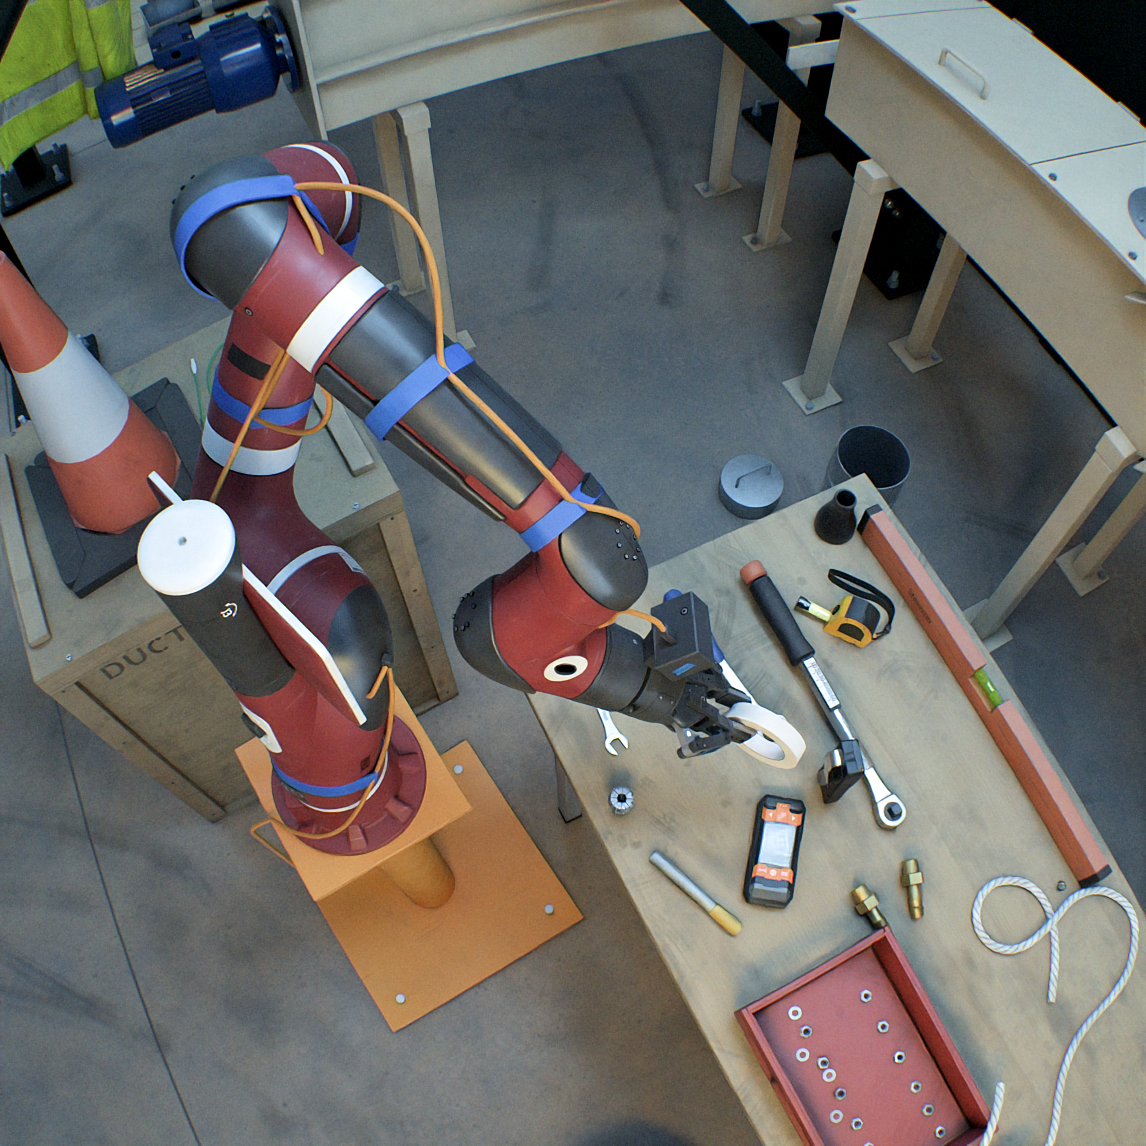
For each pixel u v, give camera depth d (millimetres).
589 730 1228
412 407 694
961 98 1458
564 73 3196
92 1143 1629
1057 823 1124
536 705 1244
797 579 1324
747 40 1795
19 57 1512
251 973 1824
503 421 714
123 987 1796
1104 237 1298
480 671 851
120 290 2721
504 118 3058
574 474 748
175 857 1934
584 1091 1723
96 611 1309
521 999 1810
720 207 2827
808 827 1166
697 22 1958
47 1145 1616
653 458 2386
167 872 1918
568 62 3234
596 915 1888
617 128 3023
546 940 1855
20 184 3002
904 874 1118
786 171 2488
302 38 1550
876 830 1162
